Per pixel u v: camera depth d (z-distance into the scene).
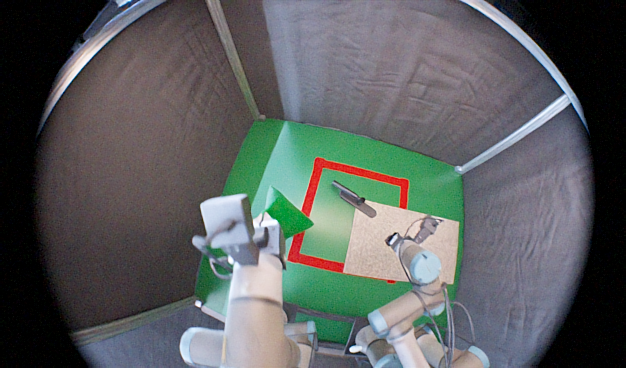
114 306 0.195
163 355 1.014
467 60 0.267
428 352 0.260
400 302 0.276
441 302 0.246
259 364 0.092
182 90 0.339
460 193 0.694
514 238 0.342
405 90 0.465
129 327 0.208
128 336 1.006
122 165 0.234
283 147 0.762
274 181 0.713
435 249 0.614
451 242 0.620
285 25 0.346
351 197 0.675
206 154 0.542
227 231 0.118
